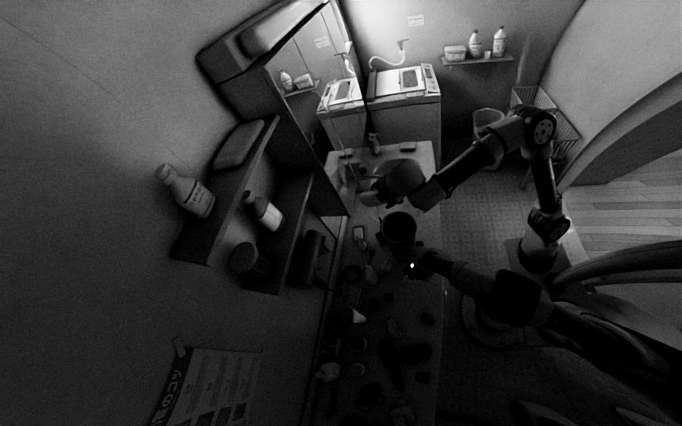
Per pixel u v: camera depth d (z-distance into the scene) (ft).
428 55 5.499
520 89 5.480
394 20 4.870
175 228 1.280
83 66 0.809
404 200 4.602
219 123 1.634
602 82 3.428
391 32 5.172
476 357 4.036
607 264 1.541
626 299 3.228
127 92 0.965
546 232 2.116
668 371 1.293
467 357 4.113
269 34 1.364
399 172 1.858
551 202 1.955
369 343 2.943
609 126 3.315
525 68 4.926
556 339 1.830
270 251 1.891
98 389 0.814
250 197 1.631
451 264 1.854
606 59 3.393
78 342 0.766
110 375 0.843
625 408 3.060
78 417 0.781
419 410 2.210
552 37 4.228
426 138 5.797
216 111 1.599
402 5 4.490
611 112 3.297
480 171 6.625
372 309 3.167
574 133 3.992
